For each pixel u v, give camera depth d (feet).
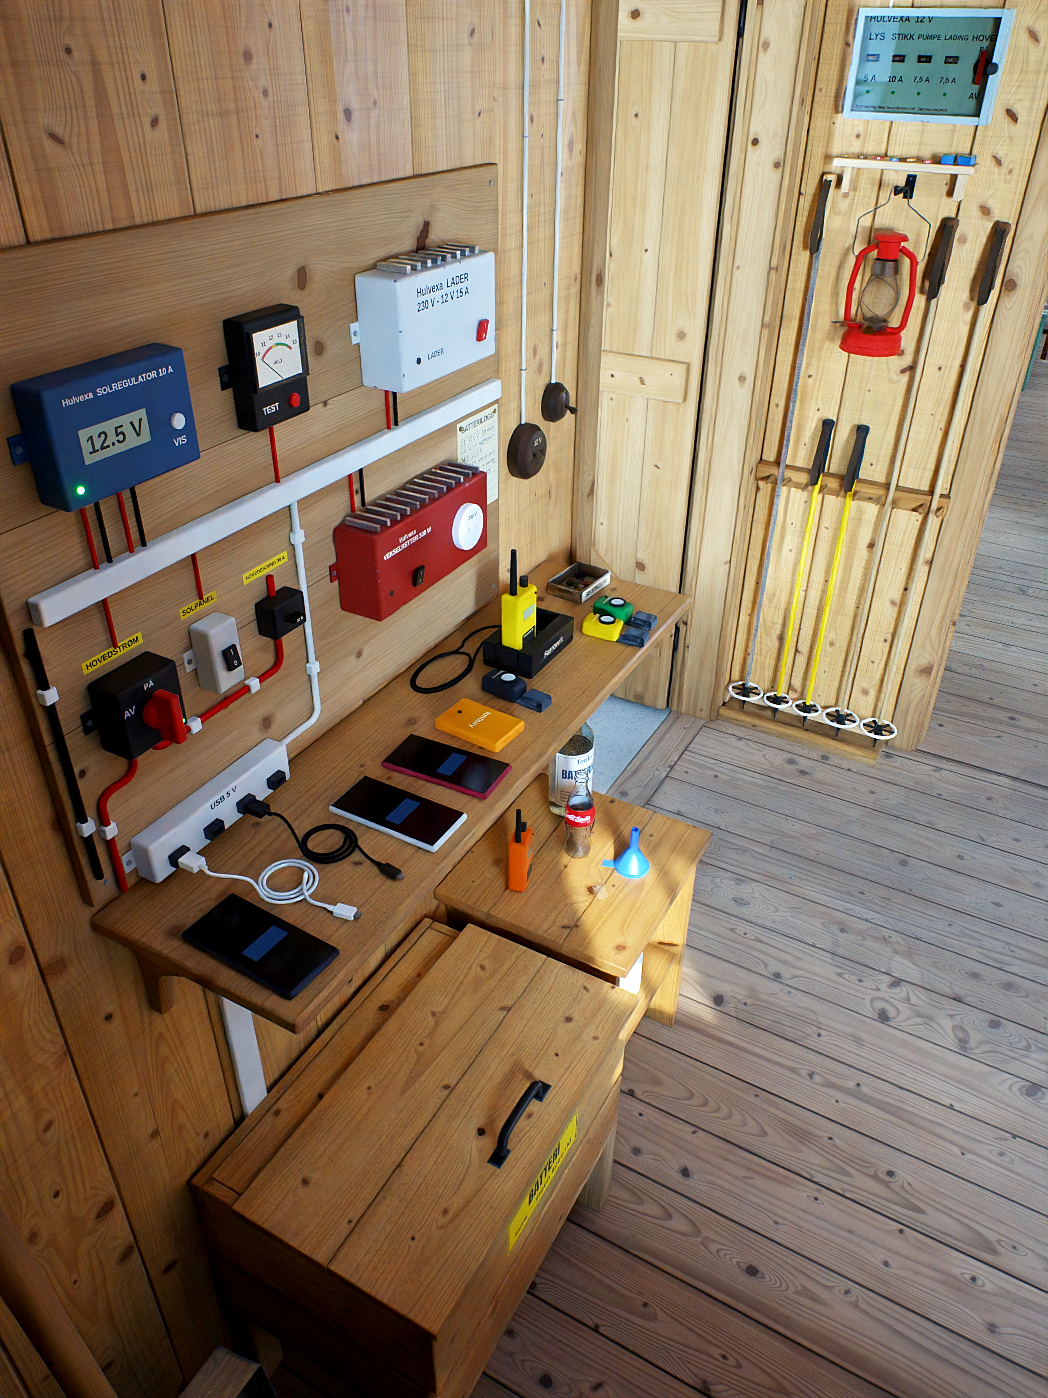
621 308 8.462
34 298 2.614
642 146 7.784
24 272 2.572
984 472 8.288
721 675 9.916
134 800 3.420
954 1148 6.350
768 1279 5.670
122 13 2.668
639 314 8.418
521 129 4.420
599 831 6.160
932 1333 5.453
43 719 3.002
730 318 8.191
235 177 3.136
